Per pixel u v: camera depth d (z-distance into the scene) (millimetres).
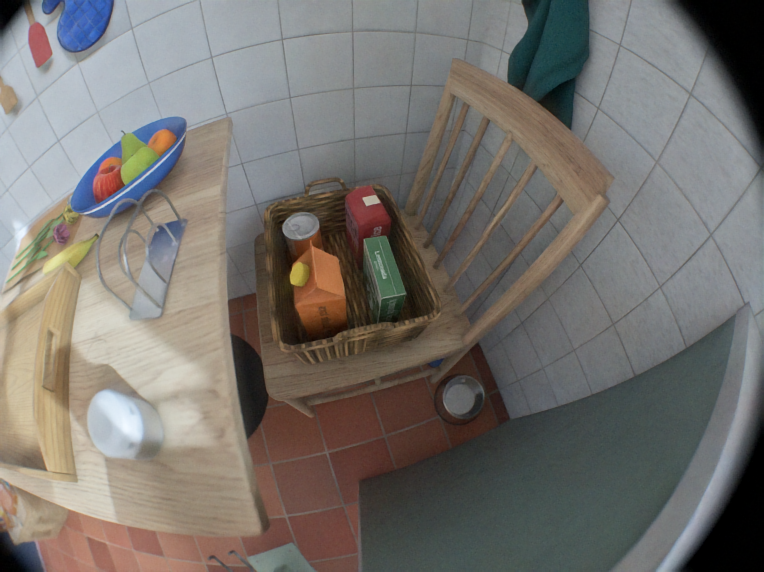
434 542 193
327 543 643
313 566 588
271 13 344
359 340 439
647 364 300
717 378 76
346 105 590
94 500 140
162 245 312
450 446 817
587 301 465
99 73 273
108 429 142
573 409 451
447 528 218
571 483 169
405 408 895
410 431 853
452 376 921
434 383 933
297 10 353
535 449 356
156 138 361
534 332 674
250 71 447
